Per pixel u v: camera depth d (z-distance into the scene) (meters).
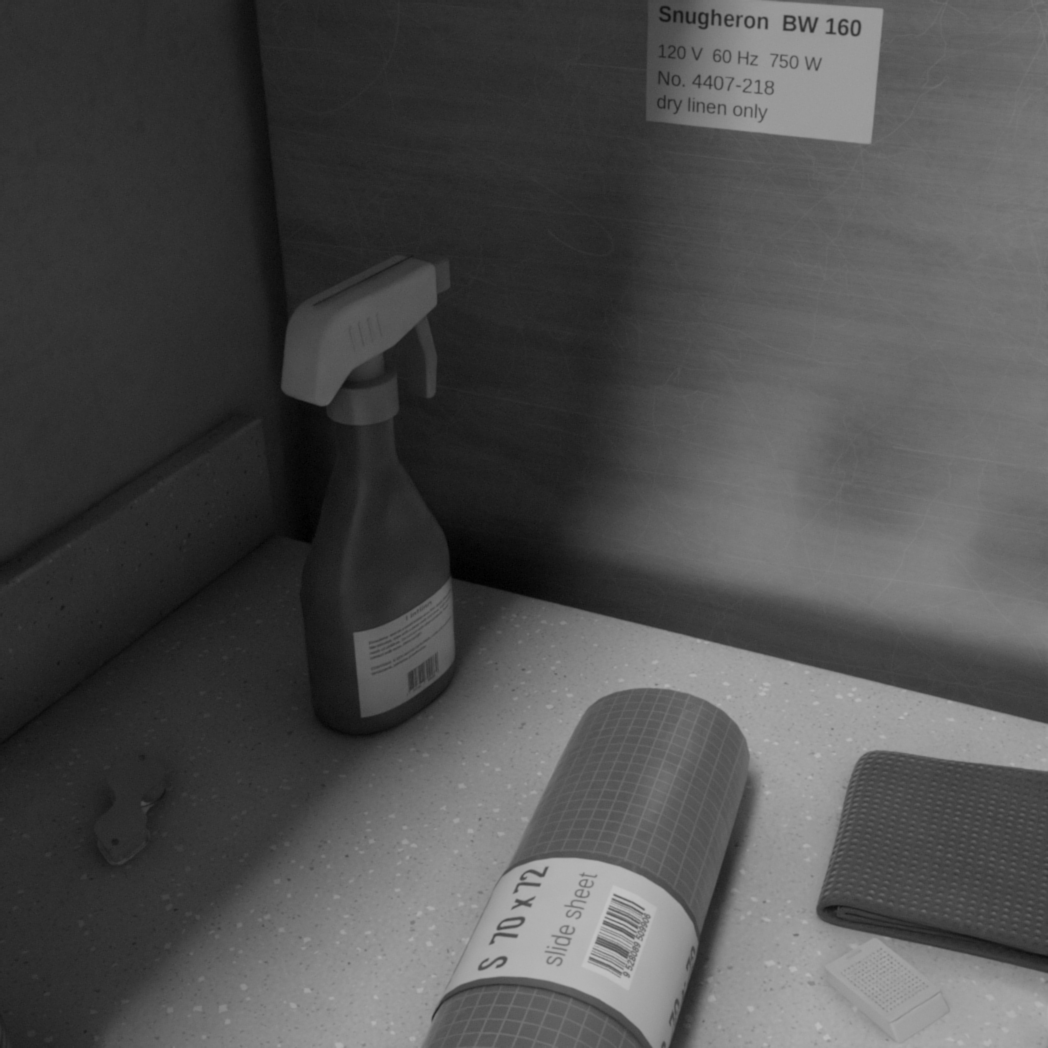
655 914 0.558
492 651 0.818
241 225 0.872
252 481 0.899
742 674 0.795
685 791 0.617
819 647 0.833
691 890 0.583
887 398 0.748
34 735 0.760
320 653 0.735
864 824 0.670
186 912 0.648
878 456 0.765
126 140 0.772
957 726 0.753
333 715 0.749
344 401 0.686
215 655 0.819
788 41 0.690
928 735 0.747
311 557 0.721
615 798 0.606
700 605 0.856
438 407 0.875
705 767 0.634
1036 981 0.606
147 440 0.836
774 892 0.653
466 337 0.844
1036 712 0.791
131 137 0.775
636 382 0.808
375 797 0.713
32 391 0.749
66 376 0.769
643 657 0.810
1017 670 0.785
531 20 0.742
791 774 0.722
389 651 0.734
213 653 0.821
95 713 0.775
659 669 0.800
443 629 0.765
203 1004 0.603
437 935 0.634
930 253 0.706
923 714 0.762
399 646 0.737
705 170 0.737
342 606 0.714
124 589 0.813
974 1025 0.587
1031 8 0.639
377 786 0.720
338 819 0.699
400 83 0.790
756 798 0.707
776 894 0.652
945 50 0.662
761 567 0.826
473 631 0.835
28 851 0.684
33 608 0.752
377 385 0.685
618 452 0.833
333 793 0.716
